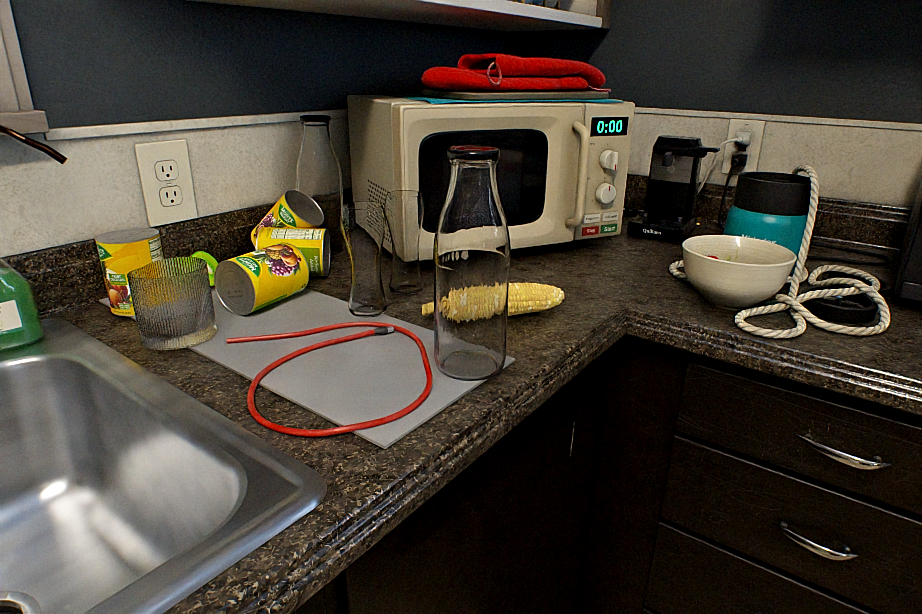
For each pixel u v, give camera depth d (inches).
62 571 23.59
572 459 34.54
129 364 25.24
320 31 41.40
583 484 37.30
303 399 22.95
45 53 28.71
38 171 29.48
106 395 24.62
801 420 29.26
